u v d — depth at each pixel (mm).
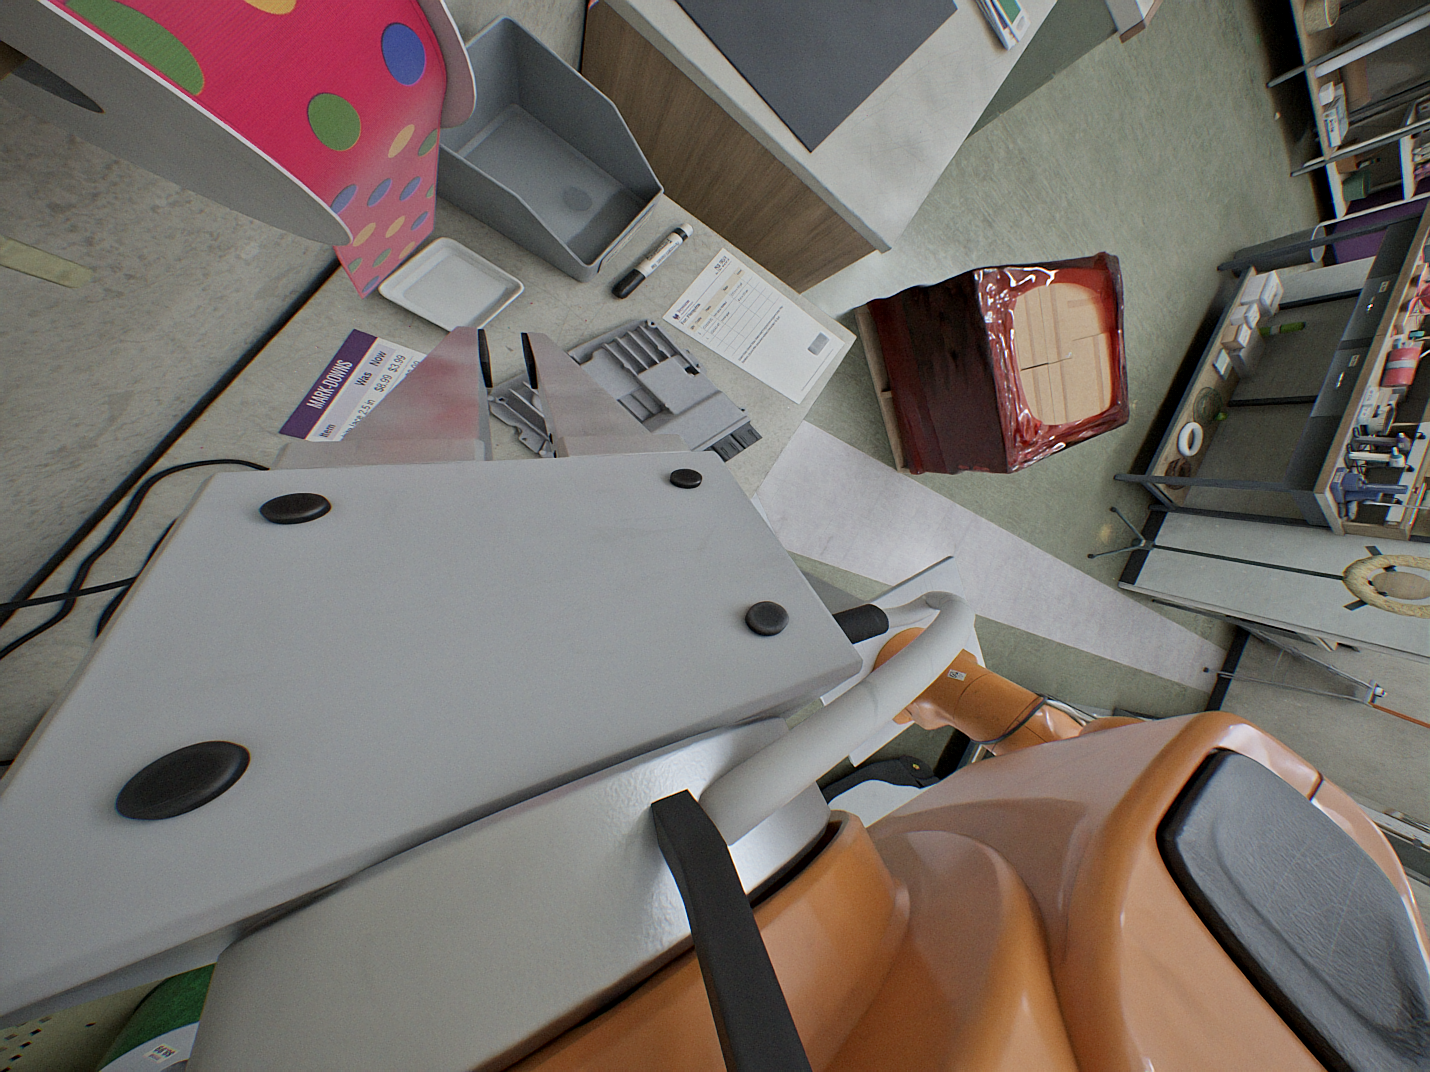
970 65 624
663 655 53
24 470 257
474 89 123
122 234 220
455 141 363
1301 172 3522
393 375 382
